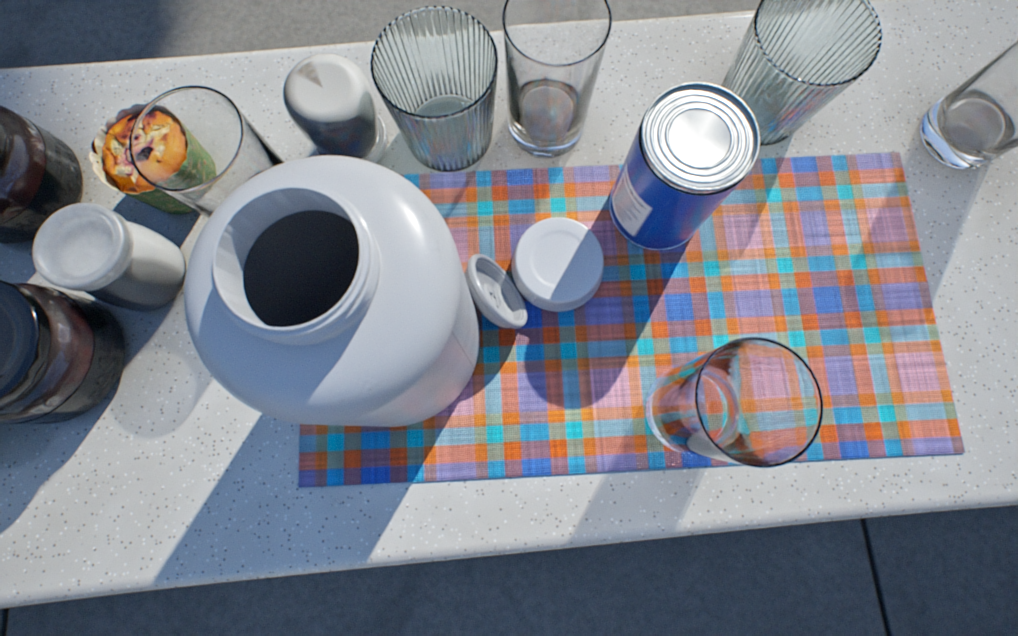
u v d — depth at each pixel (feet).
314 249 1.147
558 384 1.364
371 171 0.813
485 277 1.378
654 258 1.430
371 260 0.709
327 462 1.326
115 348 1.325
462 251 1.434
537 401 1.355
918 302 1.405
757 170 1.480
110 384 1.327
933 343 1.383
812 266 1.425
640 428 1.341
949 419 1.344
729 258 1.429
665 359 1.376
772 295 1.409
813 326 1.392
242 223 0.727
